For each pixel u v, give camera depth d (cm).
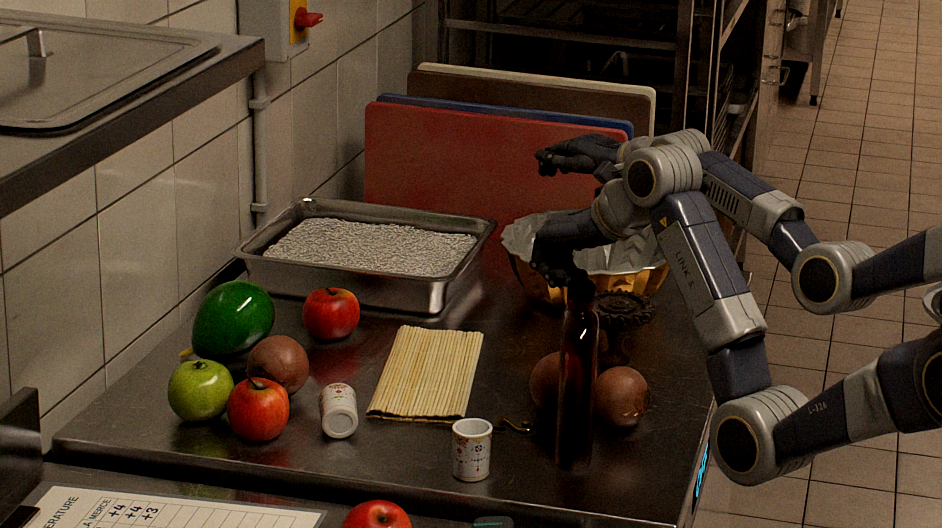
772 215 202.1
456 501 172.5
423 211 236.9
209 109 217.3
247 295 196.7
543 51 420.5
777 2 503.8
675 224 166.9
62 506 167.9
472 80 281.3
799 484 360.9
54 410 185.1
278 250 223.5
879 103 680.3
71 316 186.4
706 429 190.9
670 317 221.5
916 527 346.5
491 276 231.5
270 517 168.2
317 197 239.6
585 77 335.3
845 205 549.1
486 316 217.7
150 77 137.4
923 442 384.7
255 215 237.5
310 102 254.8
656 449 184.7
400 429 185.2
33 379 179.6
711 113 344.0
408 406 189.4
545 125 257.7
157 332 209.3
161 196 205.8
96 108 127.8
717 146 365.7
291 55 225.3
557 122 258.3
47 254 179.4
